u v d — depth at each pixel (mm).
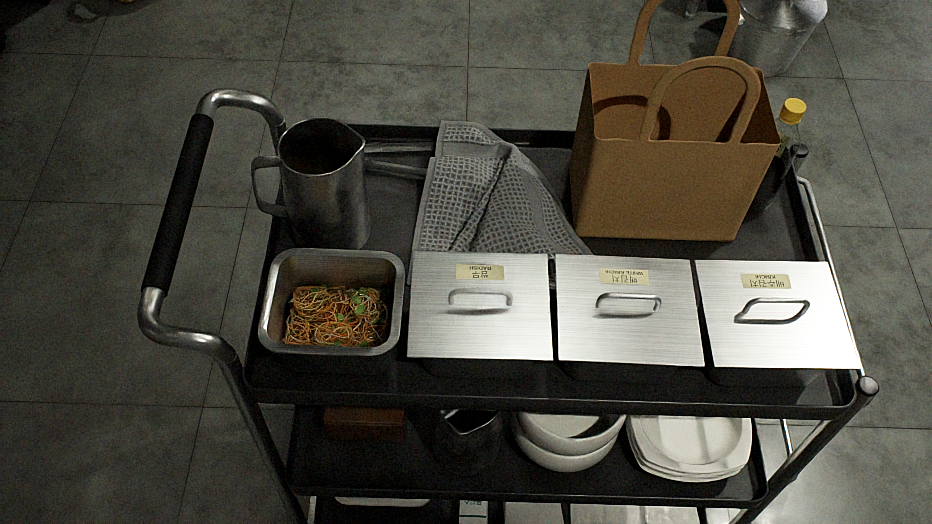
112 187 2316
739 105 1141
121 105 2502
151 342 2034
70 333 2044
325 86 2567
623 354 963
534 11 2797
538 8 2807
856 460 1894
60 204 2277
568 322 986
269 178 2347
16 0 2776
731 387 1038
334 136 1070
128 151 2395
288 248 1148
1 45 2609
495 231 1122
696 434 1308
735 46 2614
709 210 1113
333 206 1045
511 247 1122
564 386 1034
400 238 1162
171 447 1879
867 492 1851
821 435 1111
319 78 2587
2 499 1803
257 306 1060
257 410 1099
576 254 1144
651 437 1301
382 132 1261
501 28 2743
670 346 970
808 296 1014
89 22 2719
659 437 1304
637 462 1325
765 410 1002
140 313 945
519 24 2756
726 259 1152
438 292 1007
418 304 996
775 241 1172
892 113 2548
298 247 1149
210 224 2248
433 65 2632
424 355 957
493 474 1308
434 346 964
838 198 2346
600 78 1106
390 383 1031
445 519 1596
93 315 2075
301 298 1050
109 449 1873
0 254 2177
